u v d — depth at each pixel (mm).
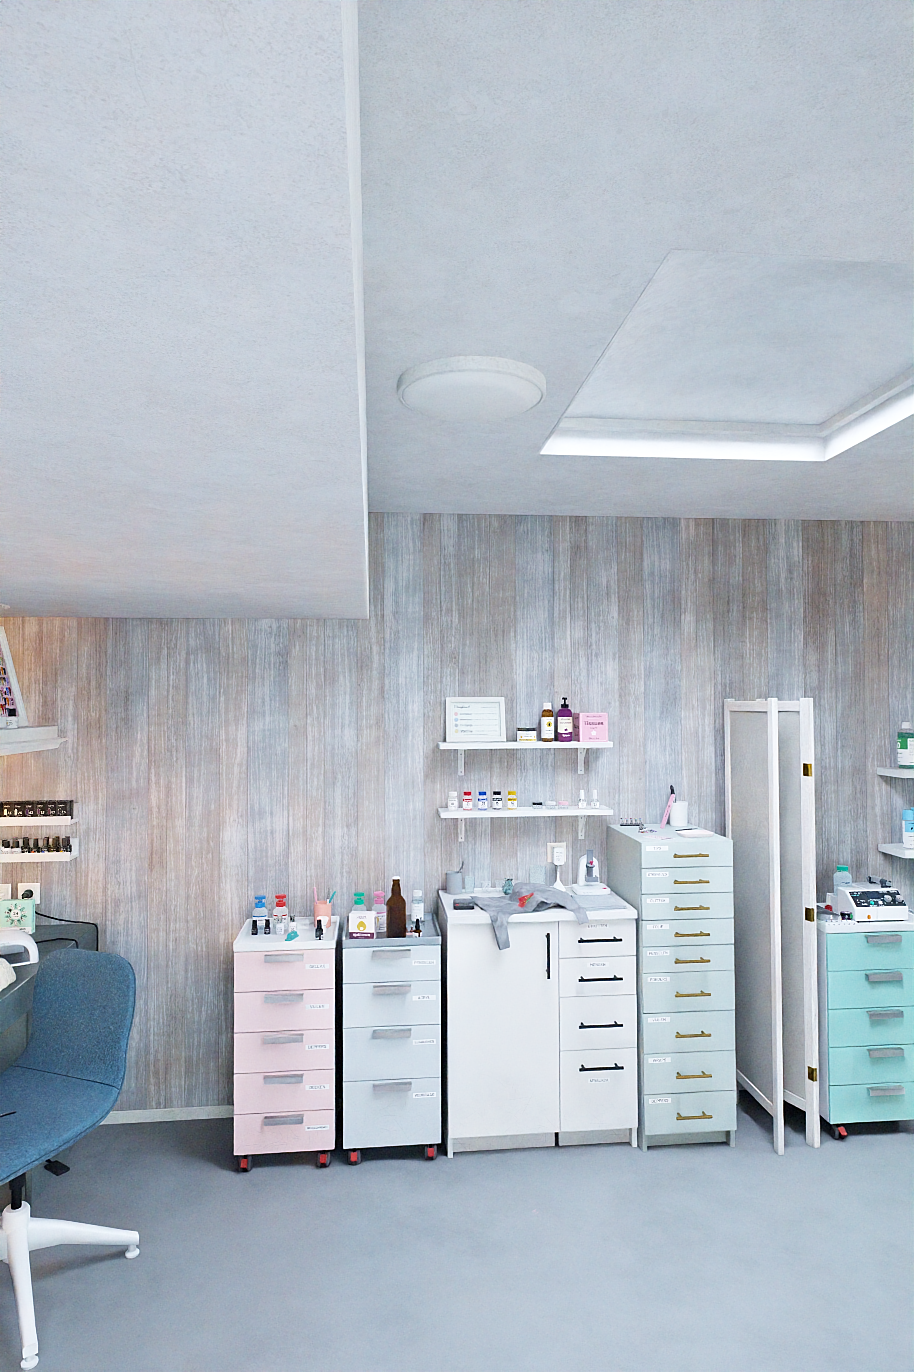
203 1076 3574
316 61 491
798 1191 3013
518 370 2082
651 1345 2297
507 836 3730
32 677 3540
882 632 3931
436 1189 3034
